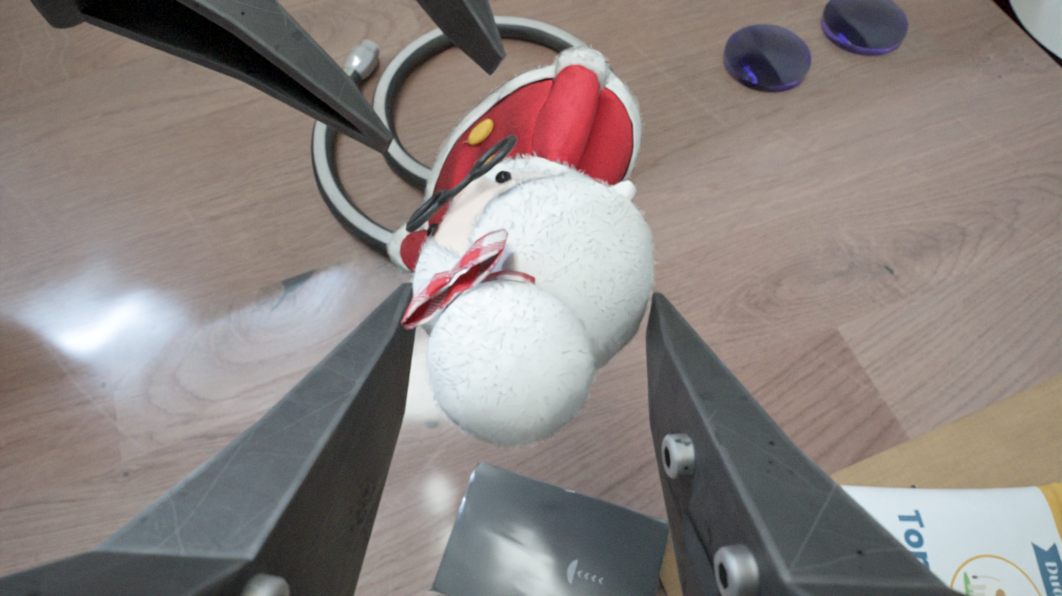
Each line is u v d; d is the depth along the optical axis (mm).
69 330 481
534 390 88
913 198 505
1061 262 476
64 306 490
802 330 460
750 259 487
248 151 549
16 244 516
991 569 346
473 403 89
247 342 472
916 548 353
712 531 88
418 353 463
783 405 437
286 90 157
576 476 422
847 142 531
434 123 555
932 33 580
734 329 462
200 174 540
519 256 101
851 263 482
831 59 571
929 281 473
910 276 476
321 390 92
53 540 415
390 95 552
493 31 159
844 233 493
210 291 491
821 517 75
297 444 83
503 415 89
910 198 505
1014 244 484
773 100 553
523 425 91
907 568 70
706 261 487
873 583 68
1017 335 453
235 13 135
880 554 71
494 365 87
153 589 59
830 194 509
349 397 91
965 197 504
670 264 487
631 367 453
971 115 538
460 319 91
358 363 97
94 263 506
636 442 430
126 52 606
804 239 492
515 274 99
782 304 470
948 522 359
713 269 484
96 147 557
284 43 139
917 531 358
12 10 639
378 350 100
